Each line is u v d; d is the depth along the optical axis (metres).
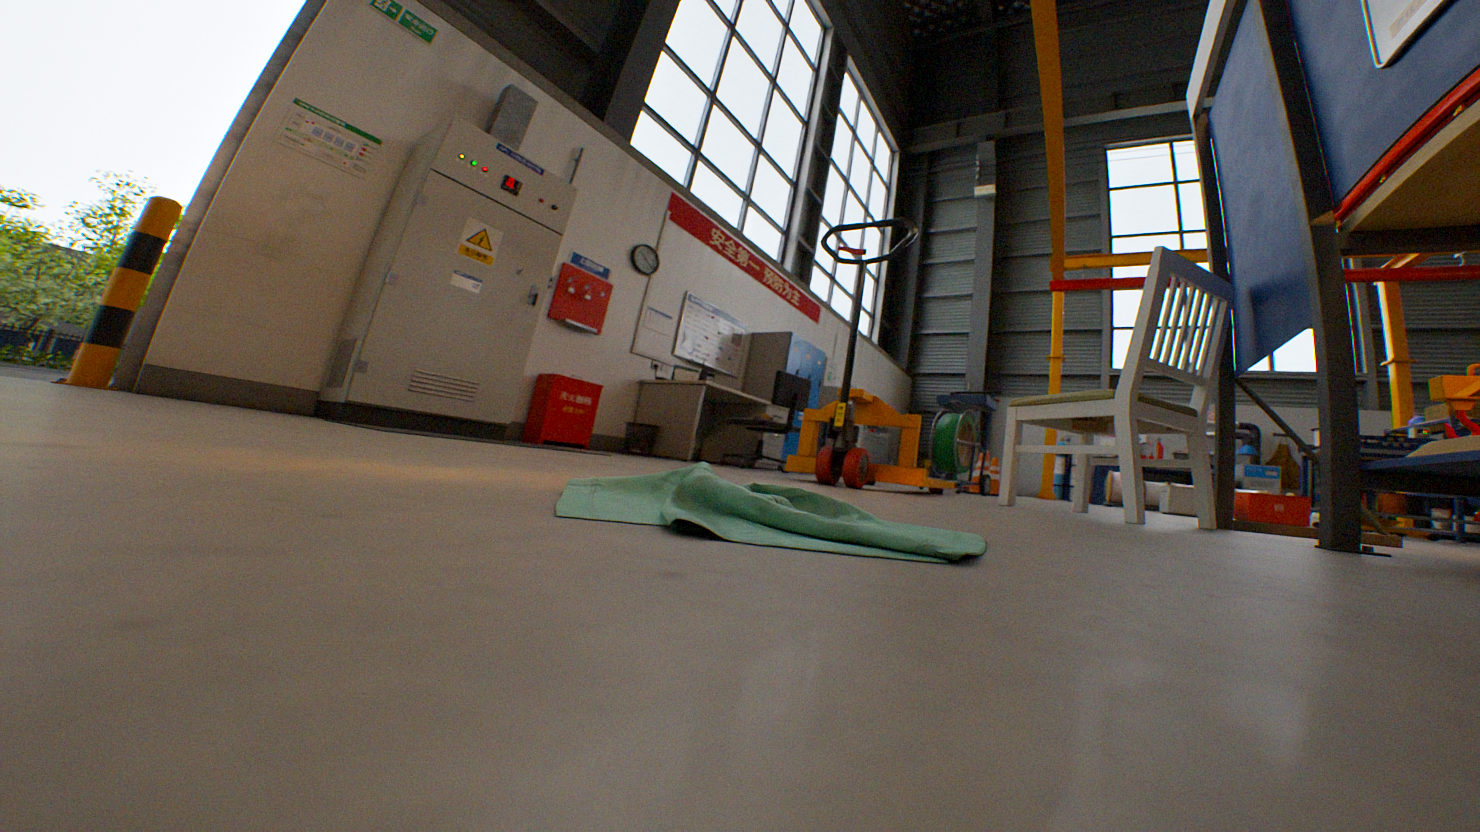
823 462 1.736
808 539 0.303
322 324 2.191
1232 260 1.520
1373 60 0.700
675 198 4.250
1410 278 4.637
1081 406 1.434
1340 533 0.781
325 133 2.079
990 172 10.515
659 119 4.857
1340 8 0.794
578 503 0.358
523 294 2.612
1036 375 9.854
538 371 3.254
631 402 3.995
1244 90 1.287
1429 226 0.790
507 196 2.472
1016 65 11.590
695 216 4.498
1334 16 0.813
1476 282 6.450
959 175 11.746
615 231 3.719
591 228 3.525
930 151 11.974
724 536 0.287
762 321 5.616
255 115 2.031
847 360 1.757
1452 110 2.438
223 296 1.849
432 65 2.442
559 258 3.320
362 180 2.257
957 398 3.620
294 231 2.044
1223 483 1.452
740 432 4.563
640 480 0.445
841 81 8.326
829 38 7.902
